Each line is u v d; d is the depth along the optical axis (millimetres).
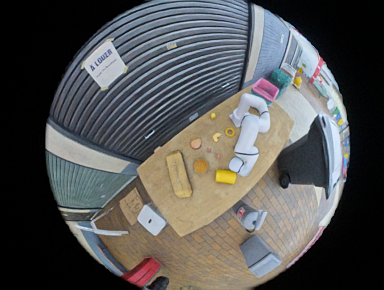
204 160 618
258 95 593
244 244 801
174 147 737
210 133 735
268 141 649
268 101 562
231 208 1091
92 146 470
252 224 545
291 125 653
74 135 259
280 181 1092
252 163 380
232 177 535
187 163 685
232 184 596
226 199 568
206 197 591
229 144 688
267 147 636
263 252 393
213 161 665
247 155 382
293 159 824
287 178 929
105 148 633
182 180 580
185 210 575
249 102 492
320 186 255
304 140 635
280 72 1213
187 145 728
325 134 245
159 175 681
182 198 607
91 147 464
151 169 704
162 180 666
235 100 814
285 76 1161
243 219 614
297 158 740
